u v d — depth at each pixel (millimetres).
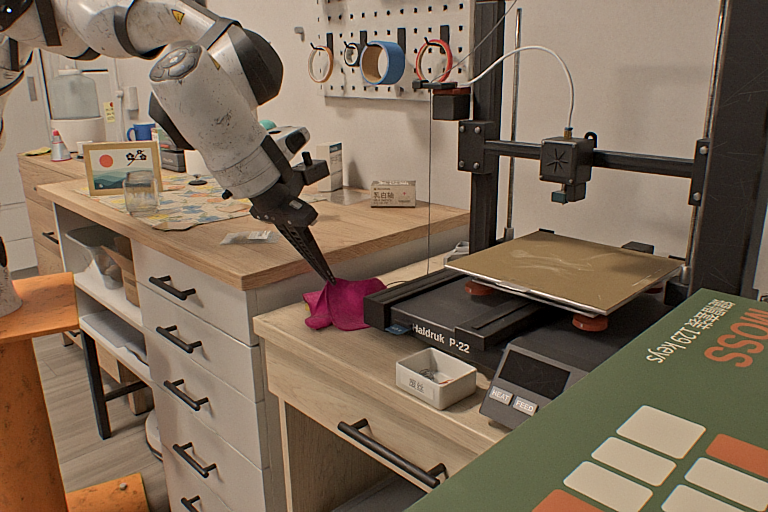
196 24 830
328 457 1044
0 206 3113
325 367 789
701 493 187
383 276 1065
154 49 922
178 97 675
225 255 996
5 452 1206
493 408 619
